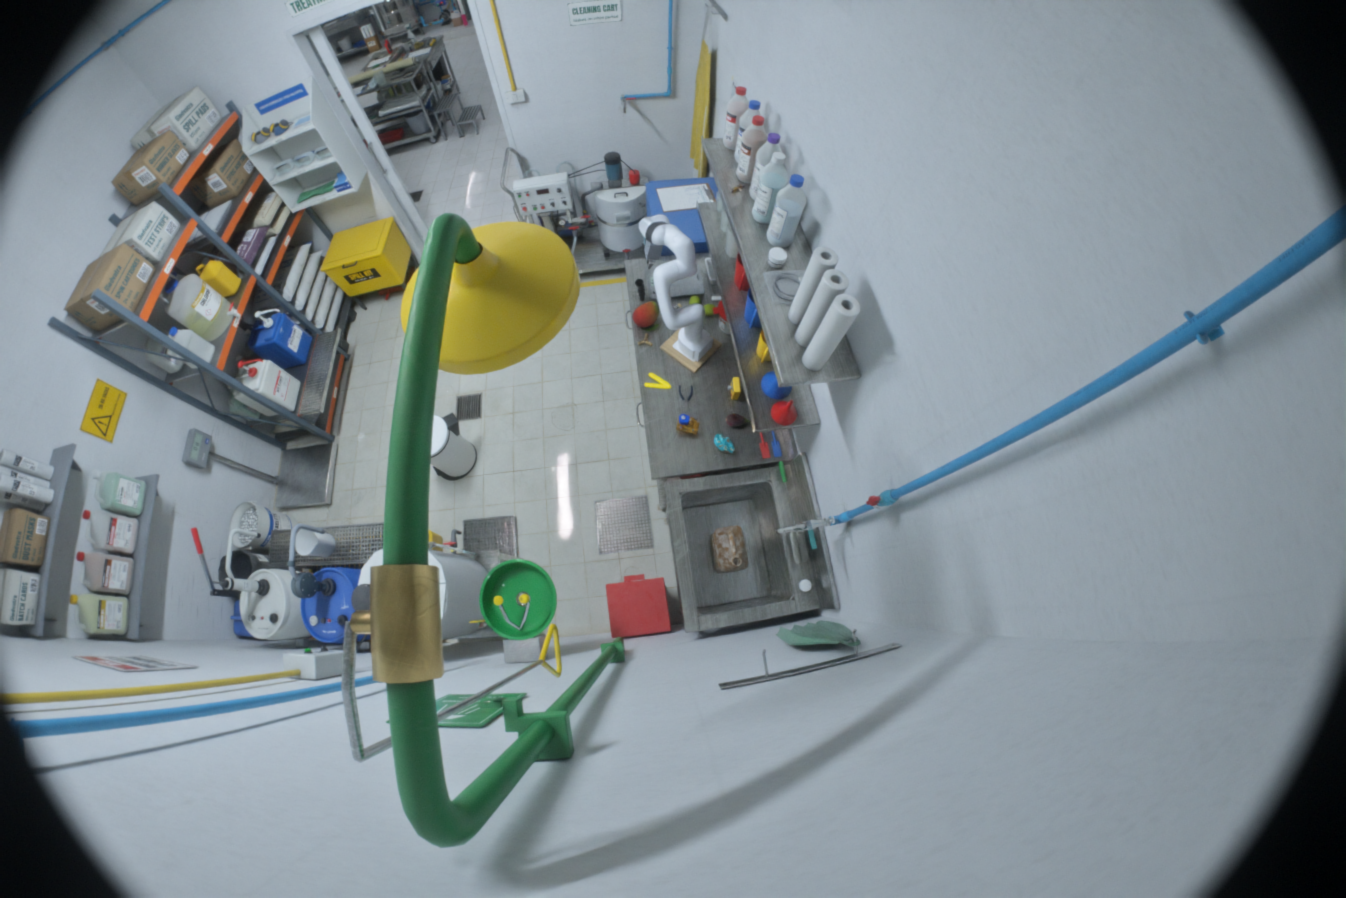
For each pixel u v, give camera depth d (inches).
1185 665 9.50
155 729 13.69
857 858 7.89
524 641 53.78
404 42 136.17
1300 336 6.31
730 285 63.35
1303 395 6.45
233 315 69.13
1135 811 5.06
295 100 65.89
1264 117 5.31
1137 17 8.14
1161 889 2.85
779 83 46.68
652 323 75.23
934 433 31.73
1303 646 5.50
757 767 15.17
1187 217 9.84
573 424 106.45
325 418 102.43
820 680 26.77
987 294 23.54
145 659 31.19
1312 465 6.20
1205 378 10.54
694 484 66.41
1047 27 12.61
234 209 66.77
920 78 23.42
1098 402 16.49
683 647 54.06
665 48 77.74
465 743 20.74
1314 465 6.12
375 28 211.54
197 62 47.08
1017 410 22.54
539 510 98.33
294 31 52.12
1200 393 10.85
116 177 41.38
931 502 32.91
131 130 44.67
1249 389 8.62
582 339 115.79
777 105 49.17
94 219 41.42
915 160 27.14
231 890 5.09
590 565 93.84
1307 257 4.94
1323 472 5.78
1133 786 5.86
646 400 71.65
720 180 53.93
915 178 27.79
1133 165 11.53
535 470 101.93
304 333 94.74
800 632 41.70
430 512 97.51
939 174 25.07
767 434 69.57
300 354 93.06
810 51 36.89
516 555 93.18
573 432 105.66
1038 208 17.81
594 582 92.45
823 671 29.00
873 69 28.18
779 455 67.97
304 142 76.46
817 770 13.75
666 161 109.02
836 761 14.13
